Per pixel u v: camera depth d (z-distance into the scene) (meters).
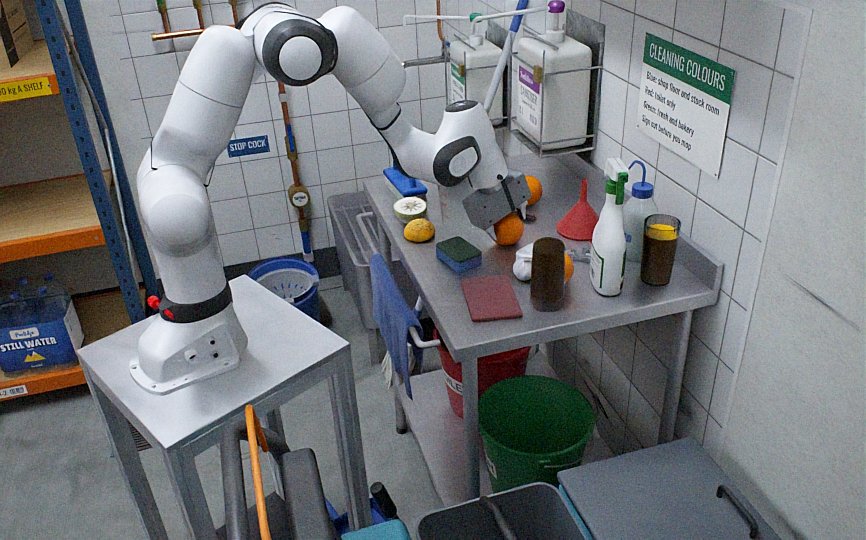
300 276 2.812
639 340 1.850
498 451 1.770
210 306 1.364
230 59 1.181
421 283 1.552
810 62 1.142
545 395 1.963
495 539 1.472
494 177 1.527
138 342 1.396
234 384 1.369
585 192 1.665
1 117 2.600
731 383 1.511
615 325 1.446
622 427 2.043
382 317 1.757
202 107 1.195
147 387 1.360
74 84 2.135
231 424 1.085
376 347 2.729
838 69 1.091
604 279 1.459
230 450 1.032
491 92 2.204
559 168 2.020
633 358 1.900
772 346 1.365
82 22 2.482
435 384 2.339
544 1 2.002
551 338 1.414
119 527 2.174
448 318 1.439
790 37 1.171
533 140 1.883
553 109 1.795
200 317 1.362
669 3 1.464
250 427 1.009
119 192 2.671
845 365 1.195
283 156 2.978
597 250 1.454
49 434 2.525
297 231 3.159
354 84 1.295
